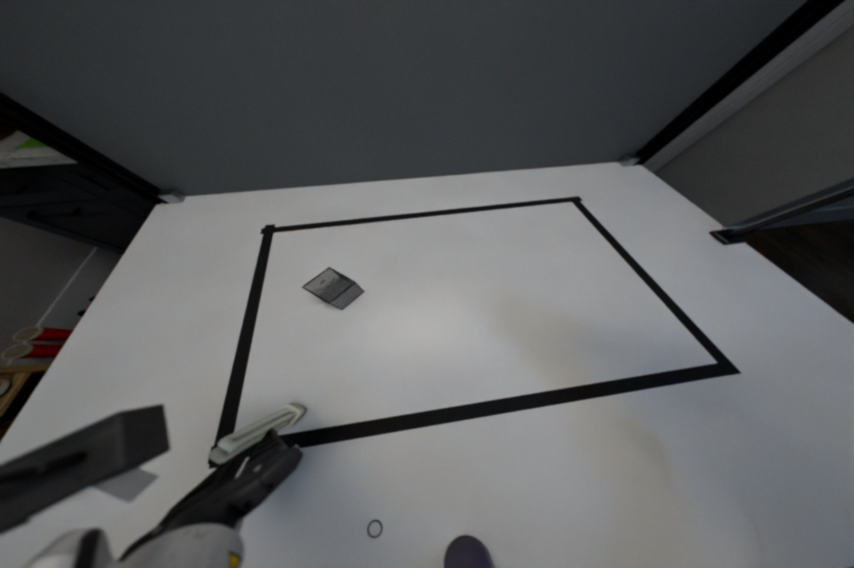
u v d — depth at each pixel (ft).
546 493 1.039
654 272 1.729
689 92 1.867
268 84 1.421
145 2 1.052
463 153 2.157
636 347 1.412
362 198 2.193
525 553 0.938
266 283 1.654
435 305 1.564
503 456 1.112
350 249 1.837
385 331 1.459
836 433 1.172
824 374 1.331
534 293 1.621
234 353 1.377
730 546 0.952
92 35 1.127
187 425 1.175
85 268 4.038
